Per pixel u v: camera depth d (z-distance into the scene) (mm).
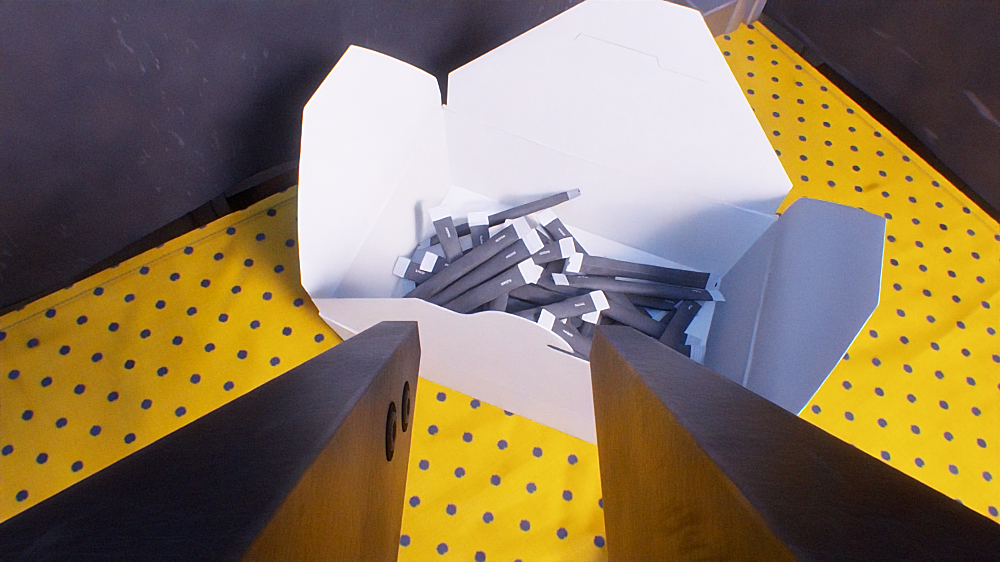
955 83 476
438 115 411
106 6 311
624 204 420
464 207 455
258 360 391
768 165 363
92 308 401
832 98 536
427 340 304
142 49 338
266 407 67
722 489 53
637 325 386
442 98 485
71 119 339
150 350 390
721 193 388
